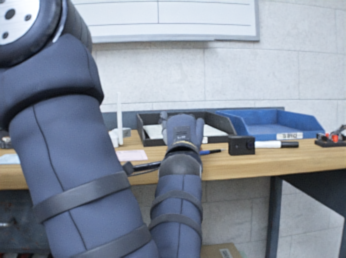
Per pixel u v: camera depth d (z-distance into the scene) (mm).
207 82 1278
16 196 663
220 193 1355
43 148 257
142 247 267
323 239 1471
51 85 258
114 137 873
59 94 273
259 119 1268
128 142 965
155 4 1187
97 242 249
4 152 849
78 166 259
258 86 1308
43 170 255
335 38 1325
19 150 272
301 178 1088
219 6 1220
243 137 744
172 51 1242
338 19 1314
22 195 664
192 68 1262
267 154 753
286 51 1303
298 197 1412
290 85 1327
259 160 696
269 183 1380
